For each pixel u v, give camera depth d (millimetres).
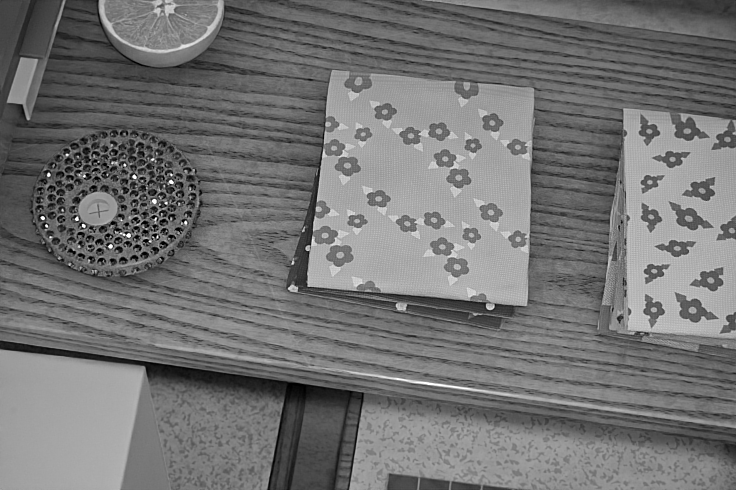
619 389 759
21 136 831
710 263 769
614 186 825
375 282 758
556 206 817
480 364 764
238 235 801
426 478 1189
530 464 1201
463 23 884
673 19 900
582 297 787
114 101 846
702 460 1207
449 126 811
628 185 795
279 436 1361
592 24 887
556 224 811
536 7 908
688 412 753
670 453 1210
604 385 760
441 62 868
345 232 773
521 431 1216
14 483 950
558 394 757
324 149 802
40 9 746
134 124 838
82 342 771
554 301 785
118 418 977
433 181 791
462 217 780
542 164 832
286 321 774
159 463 1106
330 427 1466
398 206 782
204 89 852
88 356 1397
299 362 762
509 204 785
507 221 780
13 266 787
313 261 764
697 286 762
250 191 816
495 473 1196
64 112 841
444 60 869
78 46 866
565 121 848
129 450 970
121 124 838
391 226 775
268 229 804
